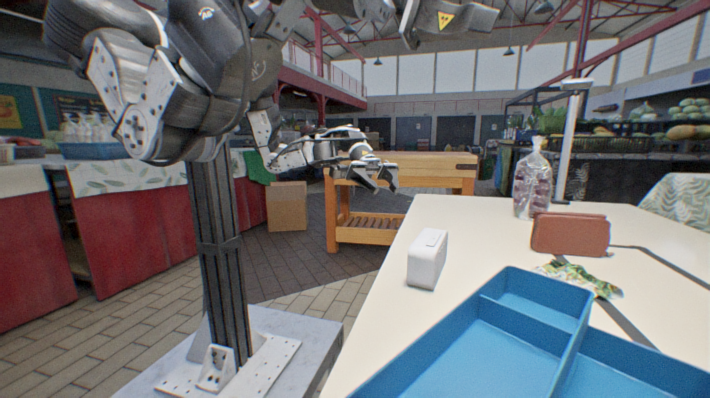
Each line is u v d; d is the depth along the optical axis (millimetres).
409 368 187
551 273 504
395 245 649
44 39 351
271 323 831
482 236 704
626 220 832
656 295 442
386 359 317
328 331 796
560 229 580
